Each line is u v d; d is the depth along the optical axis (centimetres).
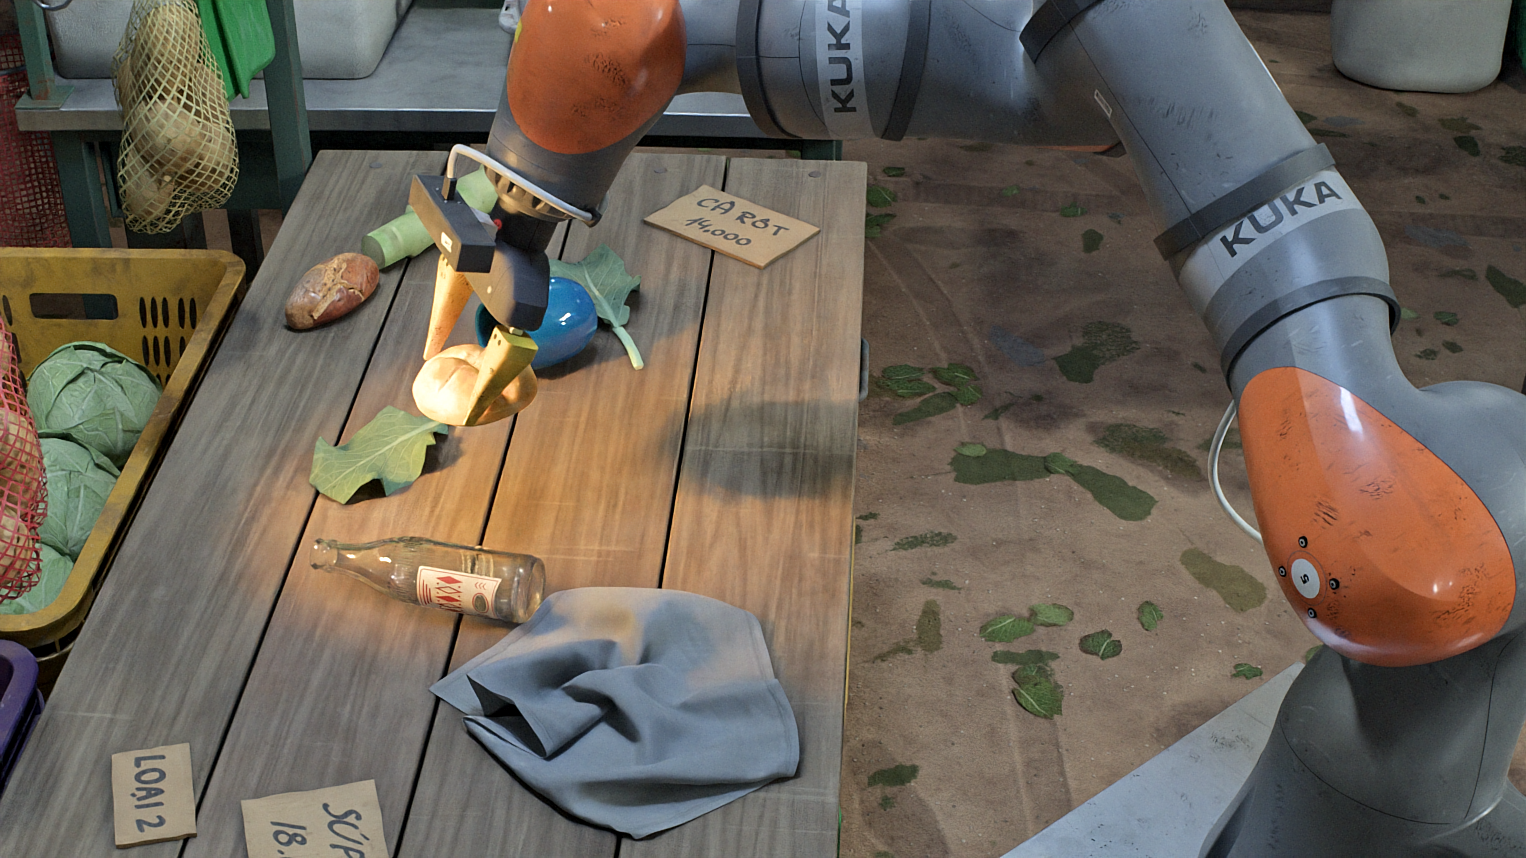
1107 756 268.6
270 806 152.4
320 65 252.0
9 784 155.9
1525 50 422.1
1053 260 370.2
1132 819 163.9
